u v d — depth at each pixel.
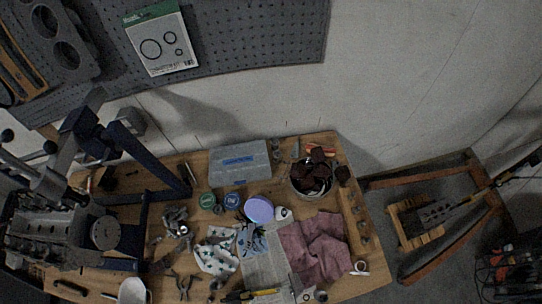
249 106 0.613
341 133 0.853
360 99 0.672
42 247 0.255
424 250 1.163
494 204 1.129
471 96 0.762
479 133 1.317
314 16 0.374
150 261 0.477
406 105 0.749
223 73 0.487
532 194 0.818
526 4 0.253
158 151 0.719
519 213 0.943
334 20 0.403
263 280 0.464
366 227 0.495
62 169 0.210
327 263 0.479
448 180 1.517
